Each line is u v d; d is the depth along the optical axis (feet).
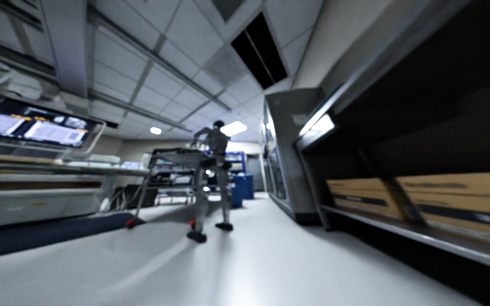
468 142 1.706
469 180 0.936
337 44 3.800
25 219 3.417
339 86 1.739
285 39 5.207
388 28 2.469
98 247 2.098
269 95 5.032
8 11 4.039
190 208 5.454
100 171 4.924
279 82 7.400
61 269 1.550
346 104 1.664
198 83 7.341
